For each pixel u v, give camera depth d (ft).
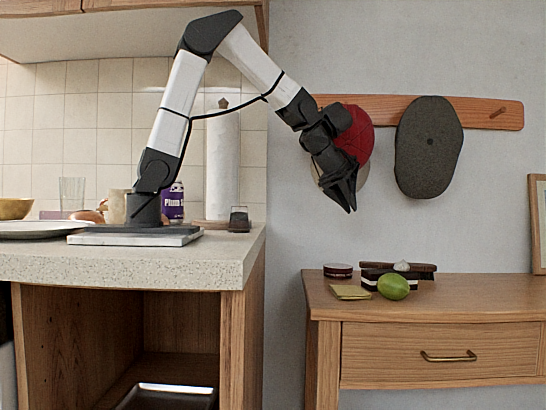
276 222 3.660
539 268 3.375
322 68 3.593
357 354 2.404
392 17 3.554
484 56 3.536
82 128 3.658
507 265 3.602
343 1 3.563
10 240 2.091
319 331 2.401
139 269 1.641
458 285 3.038
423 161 3.233
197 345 3.661
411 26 3.551
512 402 3.647
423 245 3.622
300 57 3.596
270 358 3.709
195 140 3.627
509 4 3.507
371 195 3.621
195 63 2.289
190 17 2.761
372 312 2.346
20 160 3.691
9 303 1.879
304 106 2.580
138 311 3.539
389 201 3.617
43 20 2.690
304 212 3.647
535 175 3.497
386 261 3.639
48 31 2.898
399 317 2.341
